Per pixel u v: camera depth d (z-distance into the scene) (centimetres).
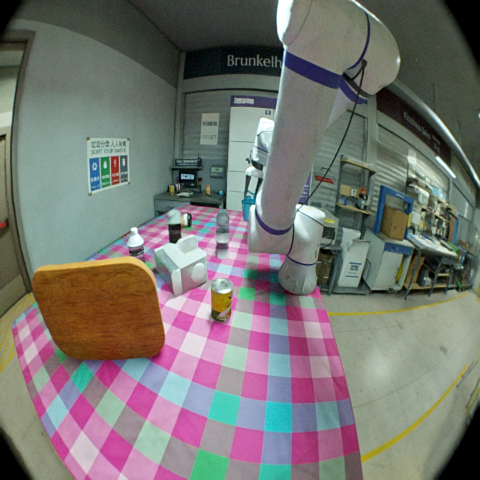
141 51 127.4
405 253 164.2
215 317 52.8
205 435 23.7
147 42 130.5
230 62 203.9
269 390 33.5
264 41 178.4
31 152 42.3
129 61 116.2
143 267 31.7
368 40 12.5
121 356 33.8
